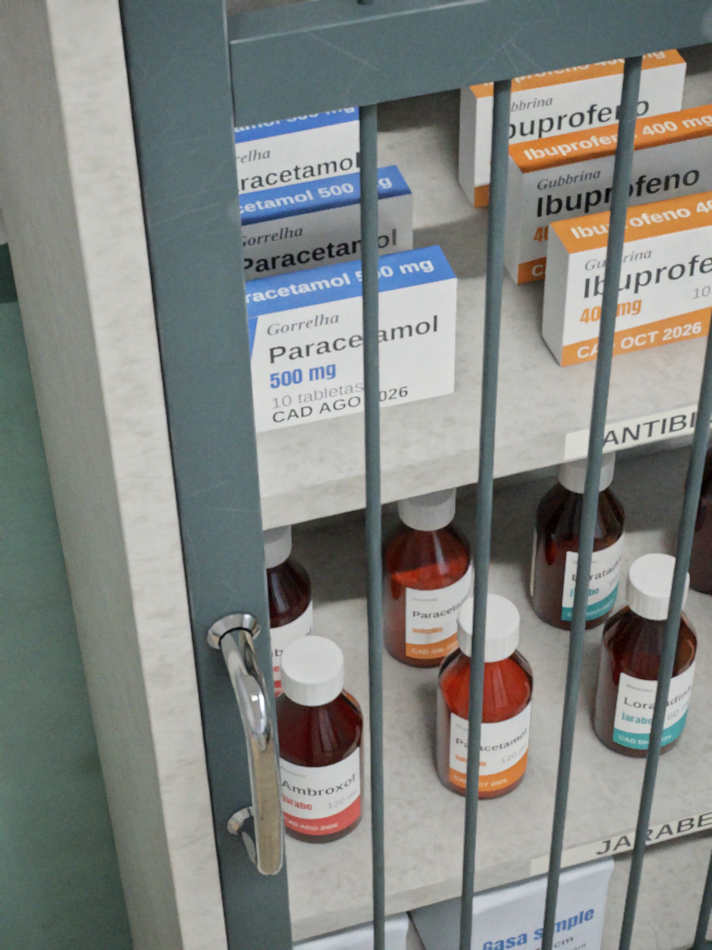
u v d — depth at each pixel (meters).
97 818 1.360
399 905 0.996
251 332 0.754
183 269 0.591
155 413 0.616
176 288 0.595
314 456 0.780
